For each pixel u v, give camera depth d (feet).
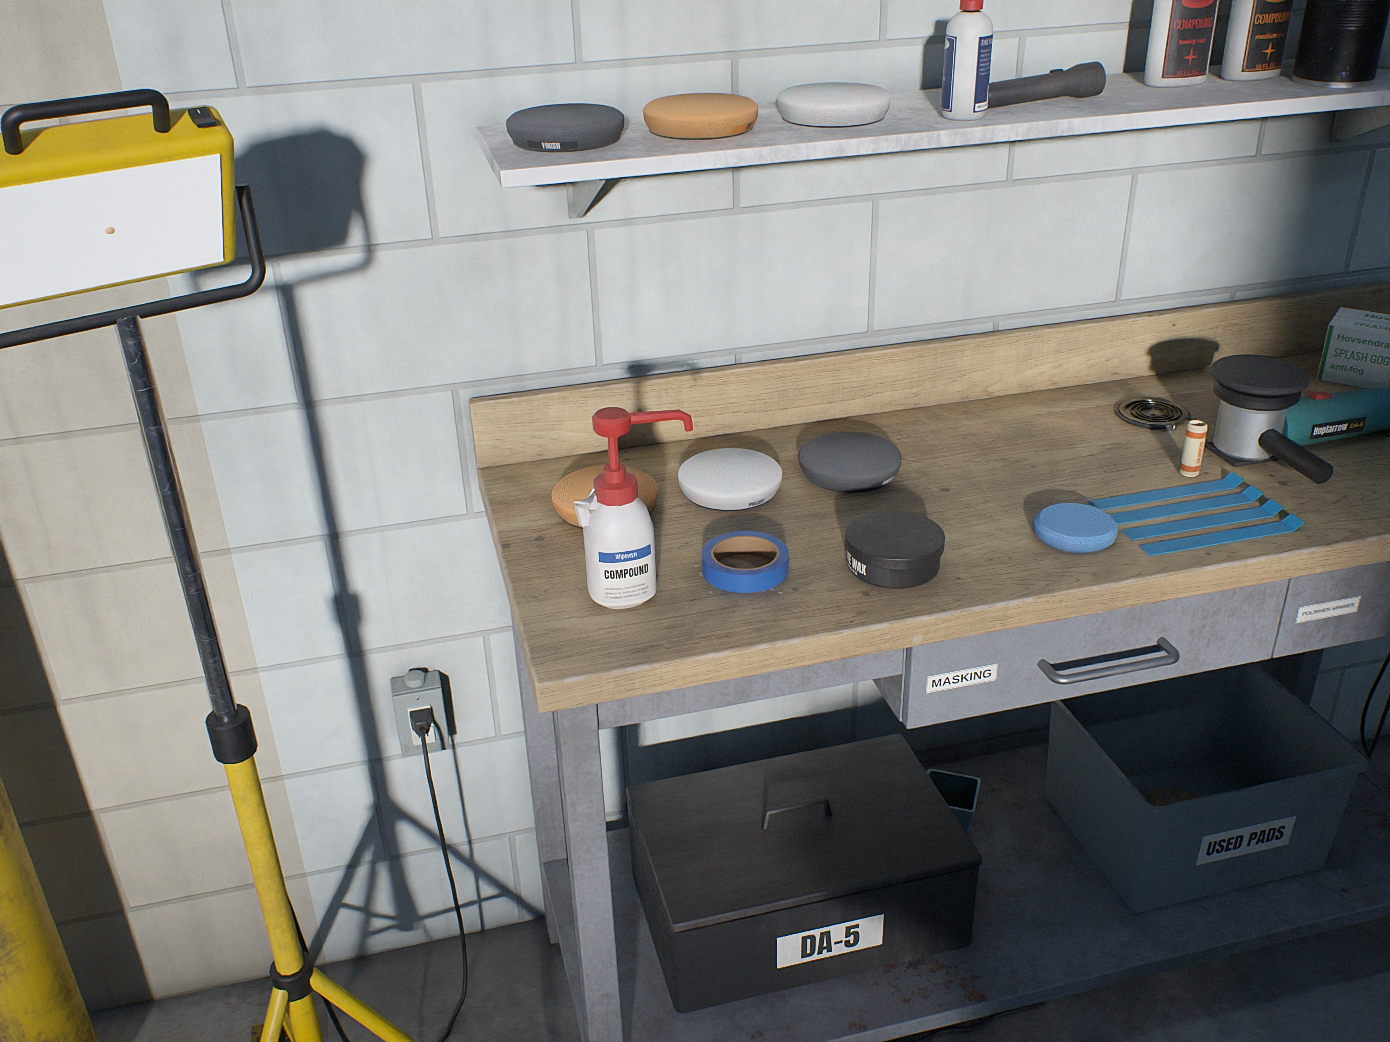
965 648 4.902
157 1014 6.897
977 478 5.676
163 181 3.721
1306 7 5.473
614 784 7.102
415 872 7.031
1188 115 5.202
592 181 4.981
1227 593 5.121
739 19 5.361
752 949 5.912
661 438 6.068
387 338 5.608
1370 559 5.177
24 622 5.787
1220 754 7.428
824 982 6.136
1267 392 5.462
